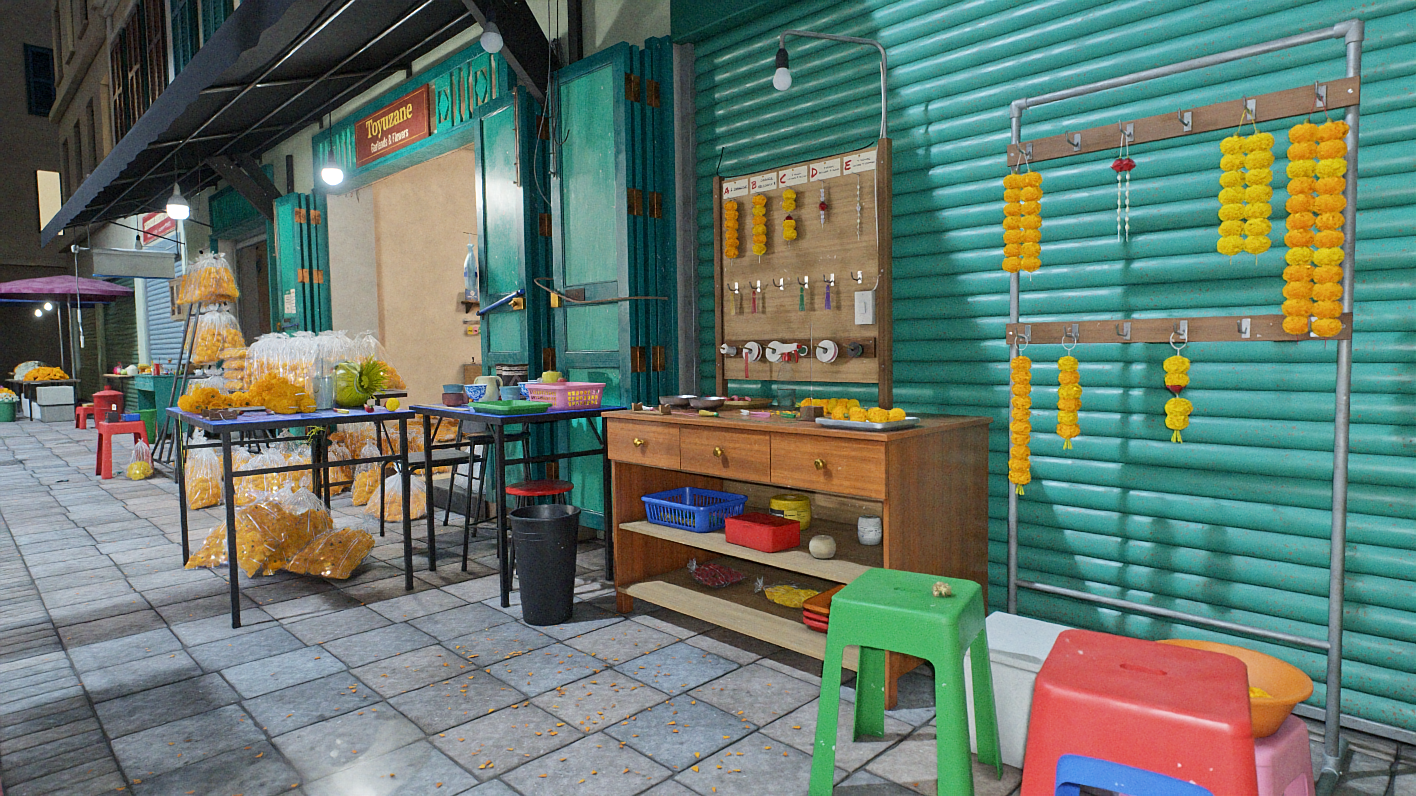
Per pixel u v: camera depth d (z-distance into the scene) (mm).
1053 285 2449
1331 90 1681
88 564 3737
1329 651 1750
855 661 2208
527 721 2091
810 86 3067
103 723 2120
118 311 14305
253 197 6875
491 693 2263
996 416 2600
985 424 2466
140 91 11186
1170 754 1060
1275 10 2023
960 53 2623
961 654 1573
